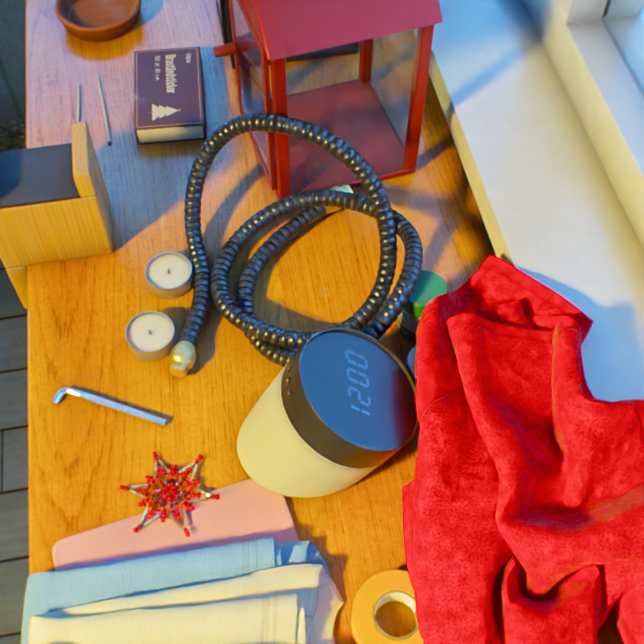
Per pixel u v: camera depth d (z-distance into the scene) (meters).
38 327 0.735
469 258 0.774
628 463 0.595
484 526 0.570
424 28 0.690
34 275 0.764
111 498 0.653
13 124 1.846
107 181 0.823
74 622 0.573
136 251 0.778
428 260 0.773
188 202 0.762
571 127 0.788
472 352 0.626
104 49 0.923
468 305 0.704
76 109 0.875
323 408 0.590
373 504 0.651
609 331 0.671
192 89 0.861
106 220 0.754
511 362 0.636
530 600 0.574
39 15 0.953
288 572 0.604
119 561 0.613
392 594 0.598
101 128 0.861
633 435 0.589
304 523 0.643
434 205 0.807
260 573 0.601
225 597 0.590
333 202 0.765
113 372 0.712
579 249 0.714
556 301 0.671
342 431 0.587
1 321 1.702
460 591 0.559
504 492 0.563
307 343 0.612
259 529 0.636
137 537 0.633
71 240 0.752
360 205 0.755
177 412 0.692
